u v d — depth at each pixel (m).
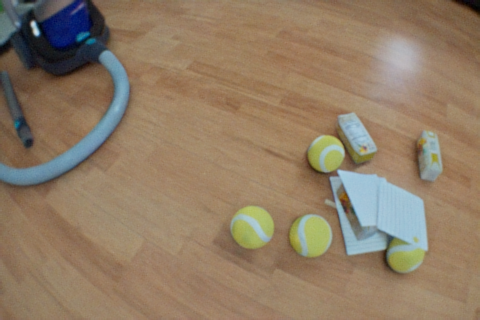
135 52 0.814
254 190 0.546
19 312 0.394
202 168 0.577
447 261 0.442
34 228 0.501
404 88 0.698
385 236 0.482
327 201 0.520
